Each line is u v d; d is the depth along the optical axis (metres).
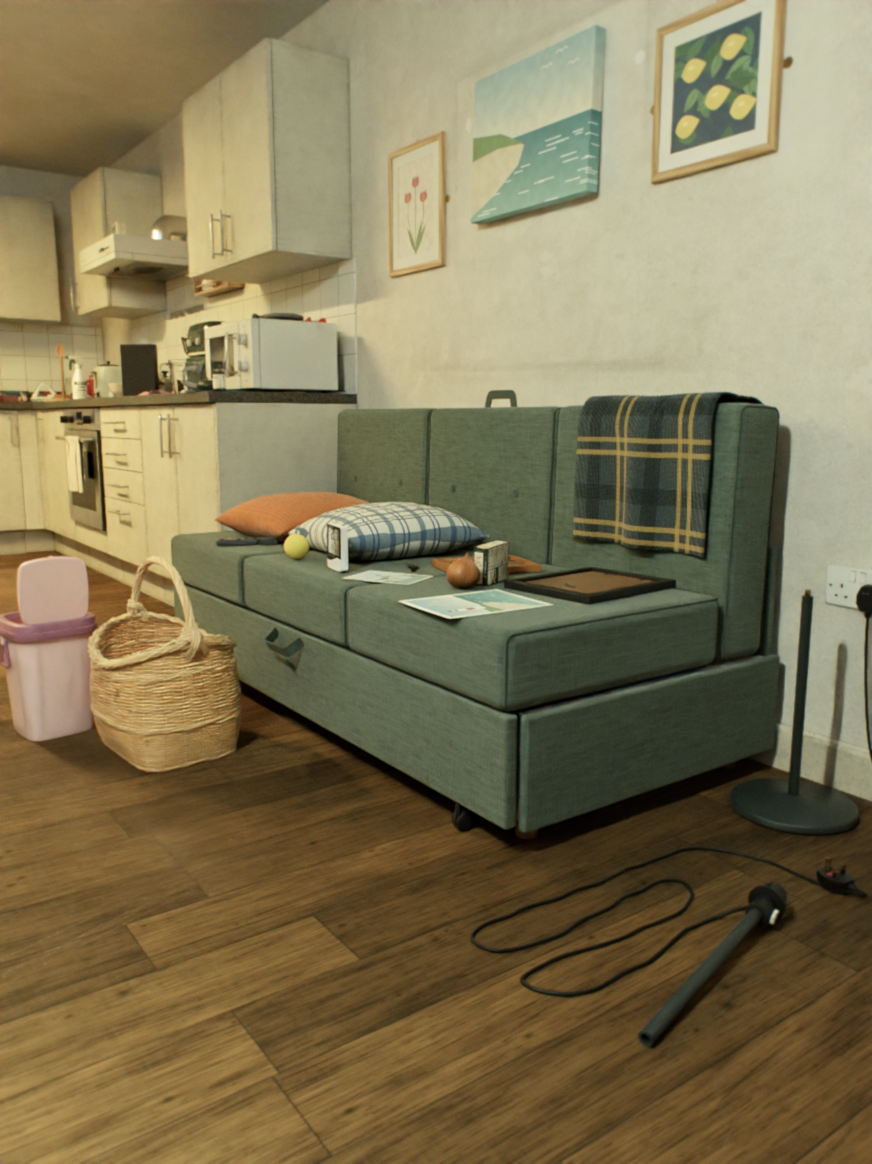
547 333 2.635
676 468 2.024
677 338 2.262
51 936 1.436
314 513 2.757
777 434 1.981
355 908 1.520
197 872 1.640
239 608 2.572
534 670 1.650
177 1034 1.208
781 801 1.887
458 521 2.478
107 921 1.479
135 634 2.371
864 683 1.927
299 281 3.794
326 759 2.185
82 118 4.737
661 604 1.857
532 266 2.658
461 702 1.736
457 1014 1.249
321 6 3.450
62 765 2.145
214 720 2.149
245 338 3.285
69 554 5.368
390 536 2.369
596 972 1.344
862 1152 1.014
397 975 1.336
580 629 1.707
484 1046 1.185
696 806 1.922
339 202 3.389
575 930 1.455
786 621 2.092
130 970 1.348
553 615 1.740
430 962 1.369
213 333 3.548
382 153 3.222
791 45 1.942
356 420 3.151
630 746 1.814
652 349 2.329
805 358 1.988
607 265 2.423
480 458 2.610
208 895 1.561
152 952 1.393
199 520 3.441
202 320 4.673
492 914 1.502
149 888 1.583
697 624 1.905
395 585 2.053
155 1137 1.034
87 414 4.442
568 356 2.576
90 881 1.607
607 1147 1.021
